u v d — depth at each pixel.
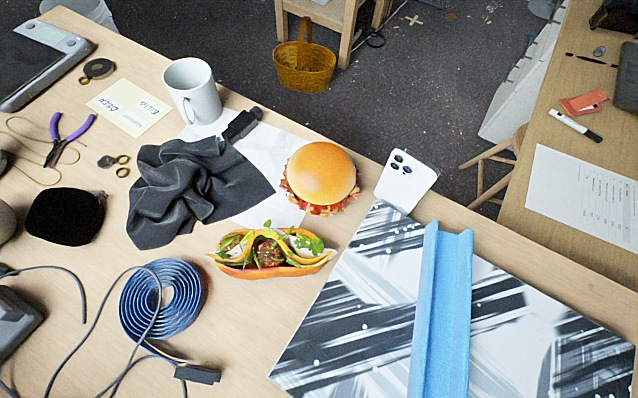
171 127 0.589
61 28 0.710
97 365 0.402
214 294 0.449
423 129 1.750
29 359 0.402
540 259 0.495
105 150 0.558
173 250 0.477
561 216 0.689
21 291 0.440
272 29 2.113
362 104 1.821
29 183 0.521
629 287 0.621
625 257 0.651
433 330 0.393
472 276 0.437
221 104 0.603
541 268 0.488
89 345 0.412
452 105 1.847
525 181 0.730
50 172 0.533
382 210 0.480
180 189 0.476
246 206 0.516
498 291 0.429
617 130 0.818
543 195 0.713
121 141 0.569
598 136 0.786
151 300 0.433
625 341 0.405
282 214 0.513
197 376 0.371
